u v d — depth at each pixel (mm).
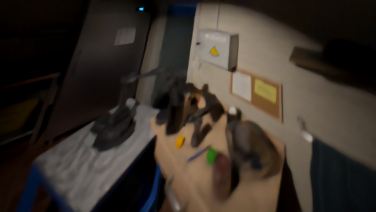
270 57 726
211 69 978
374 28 504
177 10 1962
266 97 679
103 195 489
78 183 517
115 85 1458
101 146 653
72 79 1199
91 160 596
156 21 1819
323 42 593
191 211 432
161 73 692
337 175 428
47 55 1489
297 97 607
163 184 912
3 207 770
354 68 378
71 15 1660
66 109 1159
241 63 832
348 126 488
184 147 582
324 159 455
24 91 1357
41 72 1211
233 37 834
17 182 881
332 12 598
